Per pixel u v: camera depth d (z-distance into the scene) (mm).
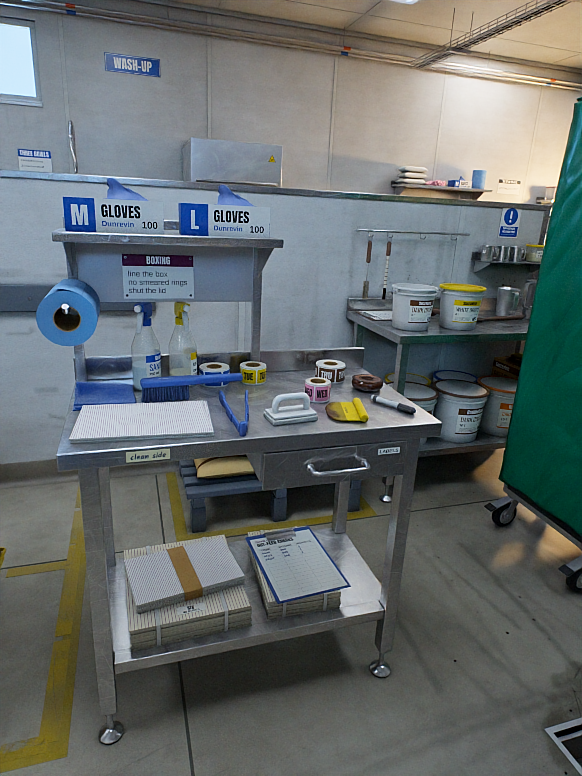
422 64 4822
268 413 1255
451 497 2626
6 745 1326
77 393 1340
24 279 2281
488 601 1916
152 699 1470
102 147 4593
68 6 4120
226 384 1491
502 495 2669
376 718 1447
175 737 1368
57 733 1361
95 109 4488
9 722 1385
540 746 1392
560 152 5974
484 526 2389
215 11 4501
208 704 1463
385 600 1498
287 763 1317
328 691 1522
